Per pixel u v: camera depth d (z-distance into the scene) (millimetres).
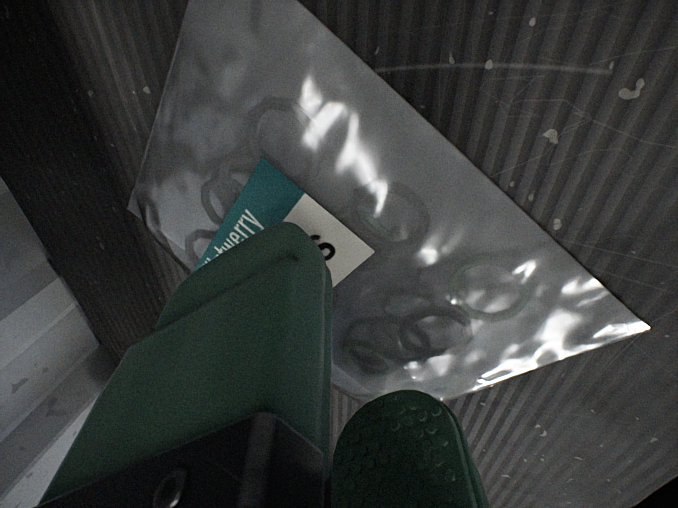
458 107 96
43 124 152
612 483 165
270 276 63
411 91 98
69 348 275
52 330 259
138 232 174
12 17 127
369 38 94
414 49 92
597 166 93
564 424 153
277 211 101
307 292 63
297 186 94
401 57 94
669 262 101
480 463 192
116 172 155
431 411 110
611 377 131
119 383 66
